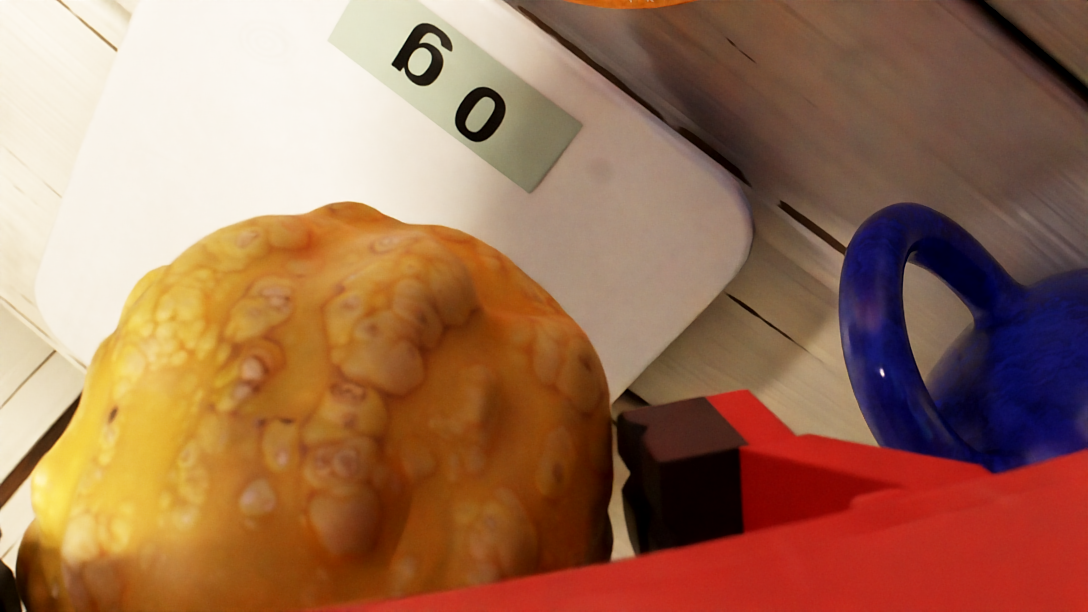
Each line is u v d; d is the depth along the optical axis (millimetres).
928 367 308
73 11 312
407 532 101
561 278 293
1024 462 208
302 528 97
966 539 78
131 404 104
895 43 269
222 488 99
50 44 319
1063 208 279
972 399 230
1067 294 250
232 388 103
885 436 194
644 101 288
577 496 118
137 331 108
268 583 96
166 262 321
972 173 280
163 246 319
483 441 110
